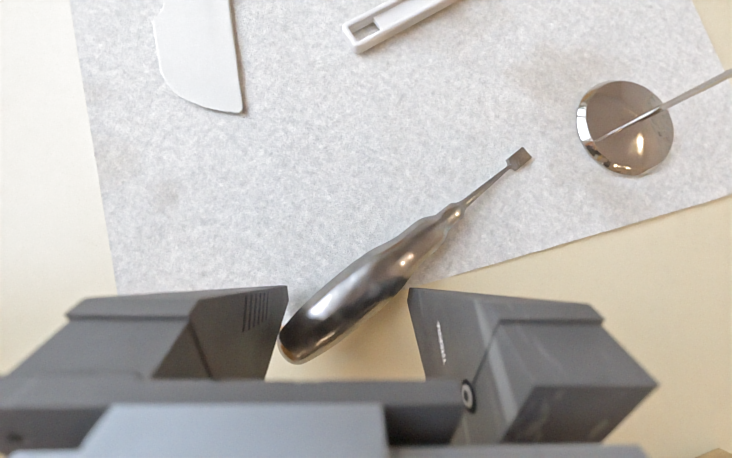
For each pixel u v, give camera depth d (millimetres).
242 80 174
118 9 174
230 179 165
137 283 152
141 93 168
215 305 69
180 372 56
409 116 180
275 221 163
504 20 196
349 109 177
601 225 180
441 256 168
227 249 159
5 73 165
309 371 156
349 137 174
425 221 152
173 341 54
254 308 98
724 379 174
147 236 156
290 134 171
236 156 167
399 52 186
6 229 153
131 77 168
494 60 191
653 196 186
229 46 172
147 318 57
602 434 60
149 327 57
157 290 153
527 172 181
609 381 51
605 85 187
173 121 167
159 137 165
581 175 184
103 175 159
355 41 175
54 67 168
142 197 159
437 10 189
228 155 167
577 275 176
